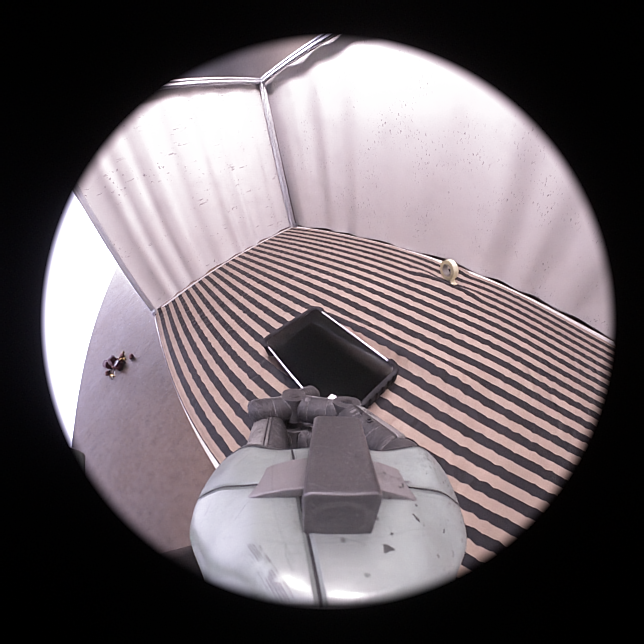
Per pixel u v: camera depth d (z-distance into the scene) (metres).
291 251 0.719
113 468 0.728
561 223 0.250
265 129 0.591
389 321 0.415
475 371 0.300
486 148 0.279
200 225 0.629
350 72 0.307
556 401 0.210
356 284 0.519
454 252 0.534
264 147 0.641
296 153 0.638
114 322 2.136
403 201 0.527
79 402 1.118
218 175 0.571
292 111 0.499
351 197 0.646
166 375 1.309
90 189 0.275
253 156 0.625
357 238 0.728
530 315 0.357
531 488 0.142
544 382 0.242
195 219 0.604
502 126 0.219
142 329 1.830
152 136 0.332
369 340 0.375
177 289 0.663
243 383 0.353
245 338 0.435
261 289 0.566
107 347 1.713
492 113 0.216
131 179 0.355
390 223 0.619
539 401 0.223
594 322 0.273
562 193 0.213
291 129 0.564
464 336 0.357
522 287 0.412
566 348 0.270
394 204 0.558
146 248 0.498
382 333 0.382
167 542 0.486
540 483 0.141
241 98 0.441
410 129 0.358
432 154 0.375
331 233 0.796
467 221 0.441
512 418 0.223
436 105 0.274
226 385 0.352
